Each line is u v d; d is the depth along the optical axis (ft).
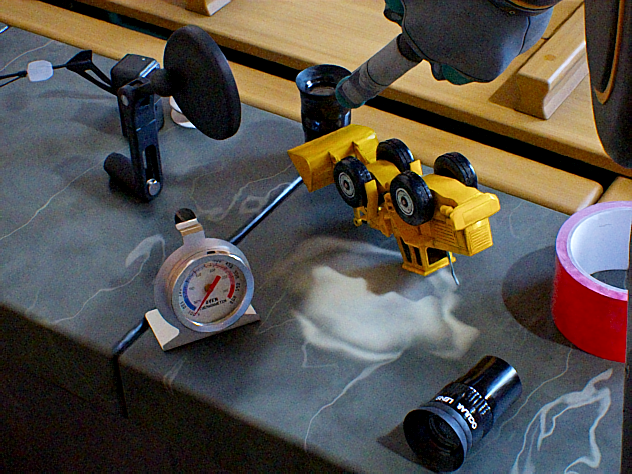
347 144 2.924
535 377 2.557
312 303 2.743
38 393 2.994
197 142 3.200
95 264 2.861
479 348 2.624
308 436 2.460
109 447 2.947
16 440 3.196
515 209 2.961
